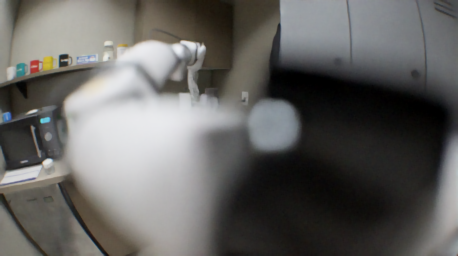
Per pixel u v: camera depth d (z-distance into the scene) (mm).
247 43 1290
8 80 316
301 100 53
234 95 1517
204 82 1671
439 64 156
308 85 52
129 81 158
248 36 1266
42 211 388
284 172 63
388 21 277
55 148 95
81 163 81
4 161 287
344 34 422
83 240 566
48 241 367
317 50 517
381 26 306
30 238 254
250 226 52
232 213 79
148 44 249
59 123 632
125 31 1025
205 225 66
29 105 586
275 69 64
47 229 388
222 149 78
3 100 330
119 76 166
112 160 67
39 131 476
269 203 57
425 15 140
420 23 173
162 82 255
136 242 833
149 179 58
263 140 77
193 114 80
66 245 466
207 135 65
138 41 982
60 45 686
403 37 252
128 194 59
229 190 89
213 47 1270
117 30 978
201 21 1132
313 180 56
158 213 53
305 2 491
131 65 175
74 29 729
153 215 54
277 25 1048
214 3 1160
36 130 458
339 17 414
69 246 73
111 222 703
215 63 1322
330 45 474
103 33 908
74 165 88
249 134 1408
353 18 376
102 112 105
